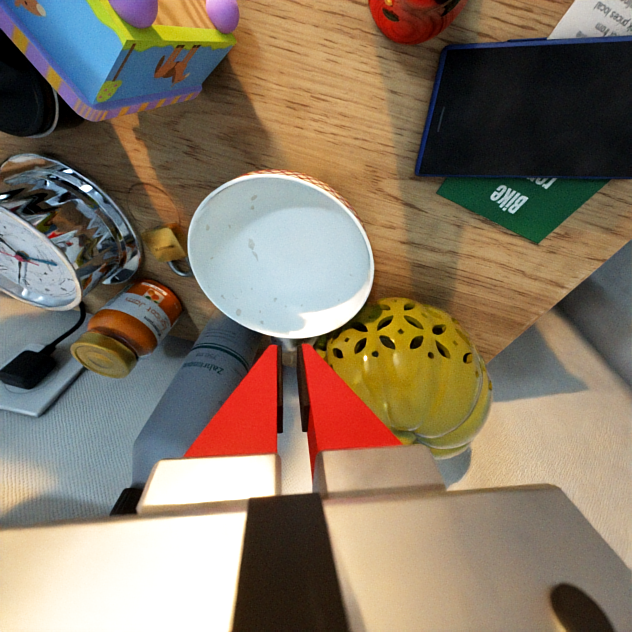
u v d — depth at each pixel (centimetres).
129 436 31.2
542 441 43.1
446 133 18.4
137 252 29.9
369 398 21.1
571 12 14.9
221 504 5.5
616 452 44.6
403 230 24.3
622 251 66.4
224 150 22.3
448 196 21.8
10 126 19.6
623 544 34.3
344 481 6.0
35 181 24.0
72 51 11.4
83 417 31.6
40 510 25.2
